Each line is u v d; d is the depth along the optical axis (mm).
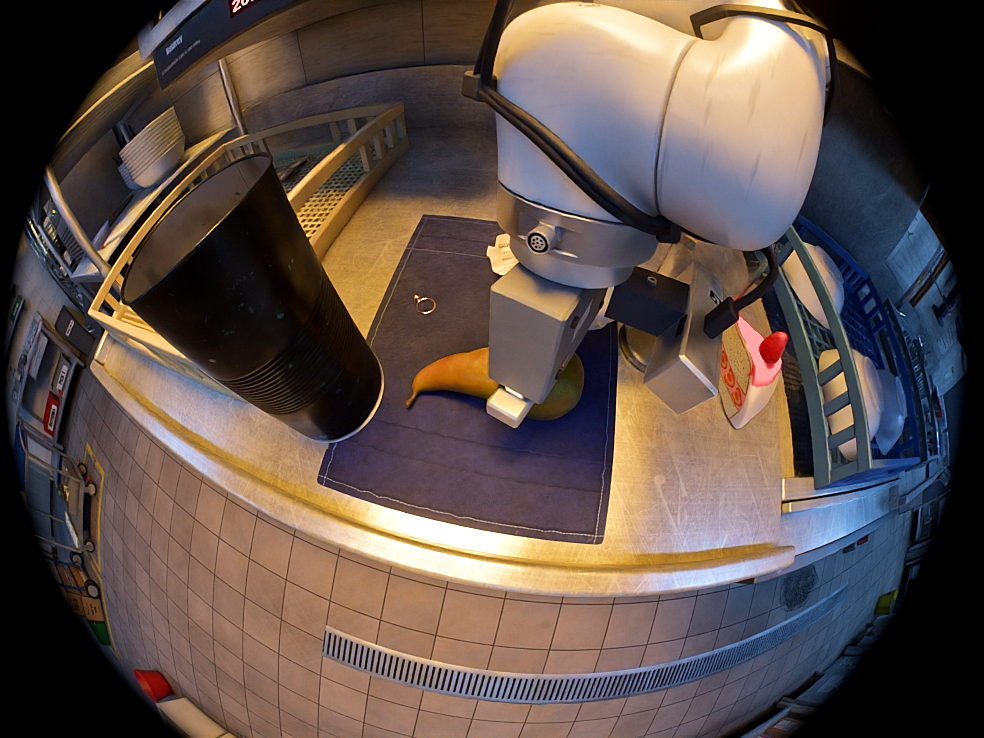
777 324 450
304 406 178
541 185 96
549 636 793
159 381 256
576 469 236
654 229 90
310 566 874
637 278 137
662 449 244
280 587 813
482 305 304
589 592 168
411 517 218
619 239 102
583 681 682
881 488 166
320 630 752
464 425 251
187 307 82
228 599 730
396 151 432
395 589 868
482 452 241
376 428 247
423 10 291
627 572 174
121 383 249
